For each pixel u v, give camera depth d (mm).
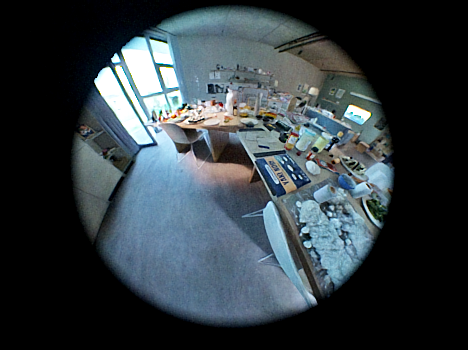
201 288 425
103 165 761
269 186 336
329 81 2833
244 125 752
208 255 626
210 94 2762
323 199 254
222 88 2798
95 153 645
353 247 141
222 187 1148
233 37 1649
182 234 735
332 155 481
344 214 210
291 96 2597
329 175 375
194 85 2695
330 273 111
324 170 401
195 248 659
